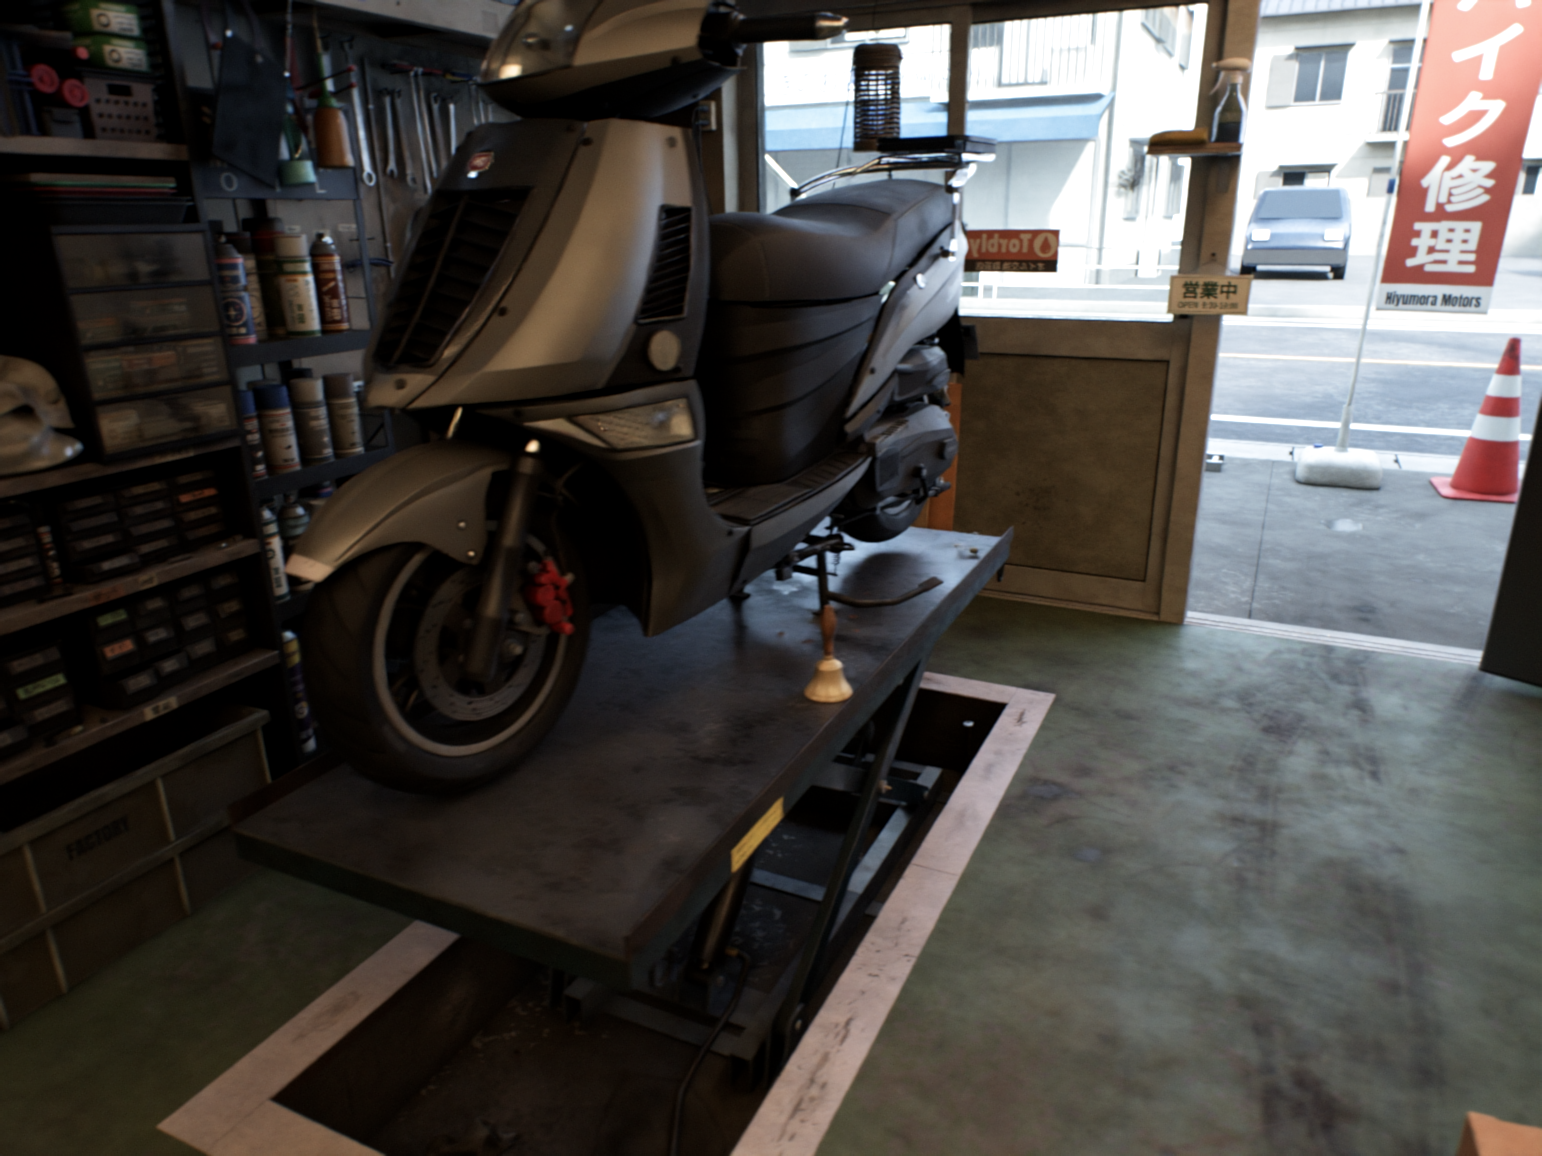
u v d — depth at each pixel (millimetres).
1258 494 4840
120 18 1702
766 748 1620
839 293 1895
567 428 1356
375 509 1275
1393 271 4741
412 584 1384
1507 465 4675
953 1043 1660
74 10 1676
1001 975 1806
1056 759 2517
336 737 1318
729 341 1801
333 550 1252
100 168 1897
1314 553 4001
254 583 2081
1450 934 1895
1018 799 2348
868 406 2020
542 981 2154
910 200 2104
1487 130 4449
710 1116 1826
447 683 1403
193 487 1963
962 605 2304
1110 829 2229
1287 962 1829
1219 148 2788
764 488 1856
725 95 3371
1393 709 2748
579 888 1287
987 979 1797
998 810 2305
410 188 2786
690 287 1444
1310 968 1814
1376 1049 1638
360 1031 1728
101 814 1953
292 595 2260
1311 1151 1462
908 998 1756
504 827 1418
